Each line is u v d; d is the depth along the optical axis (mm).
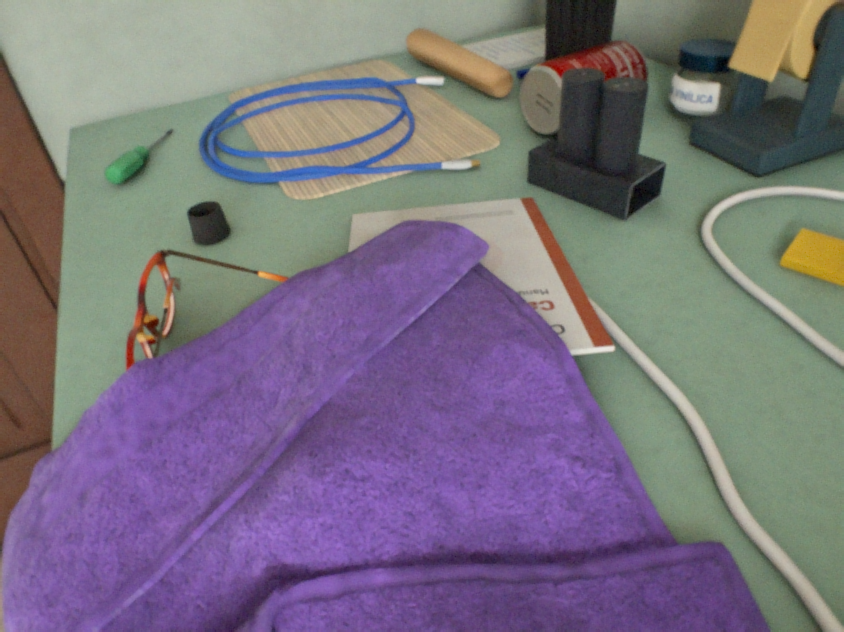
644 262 417
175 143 649
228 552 251
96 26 721
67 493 271
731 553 253
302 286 362
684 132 573
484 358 311
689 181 500
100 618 236
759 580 243
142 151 606
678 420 310
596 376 338
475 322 337
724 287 390
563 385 300
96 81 754
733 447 294
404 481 255
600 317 368
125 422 285
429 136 603
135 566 251
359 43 866
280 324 343
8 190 767
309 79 772
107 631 243
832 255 394
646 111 618
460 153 567
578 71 457
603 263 420
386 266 361
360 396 292
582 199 479
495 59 762
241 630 219
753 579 244
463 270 363
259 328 344
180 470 280
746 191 469
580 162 474
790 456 287
